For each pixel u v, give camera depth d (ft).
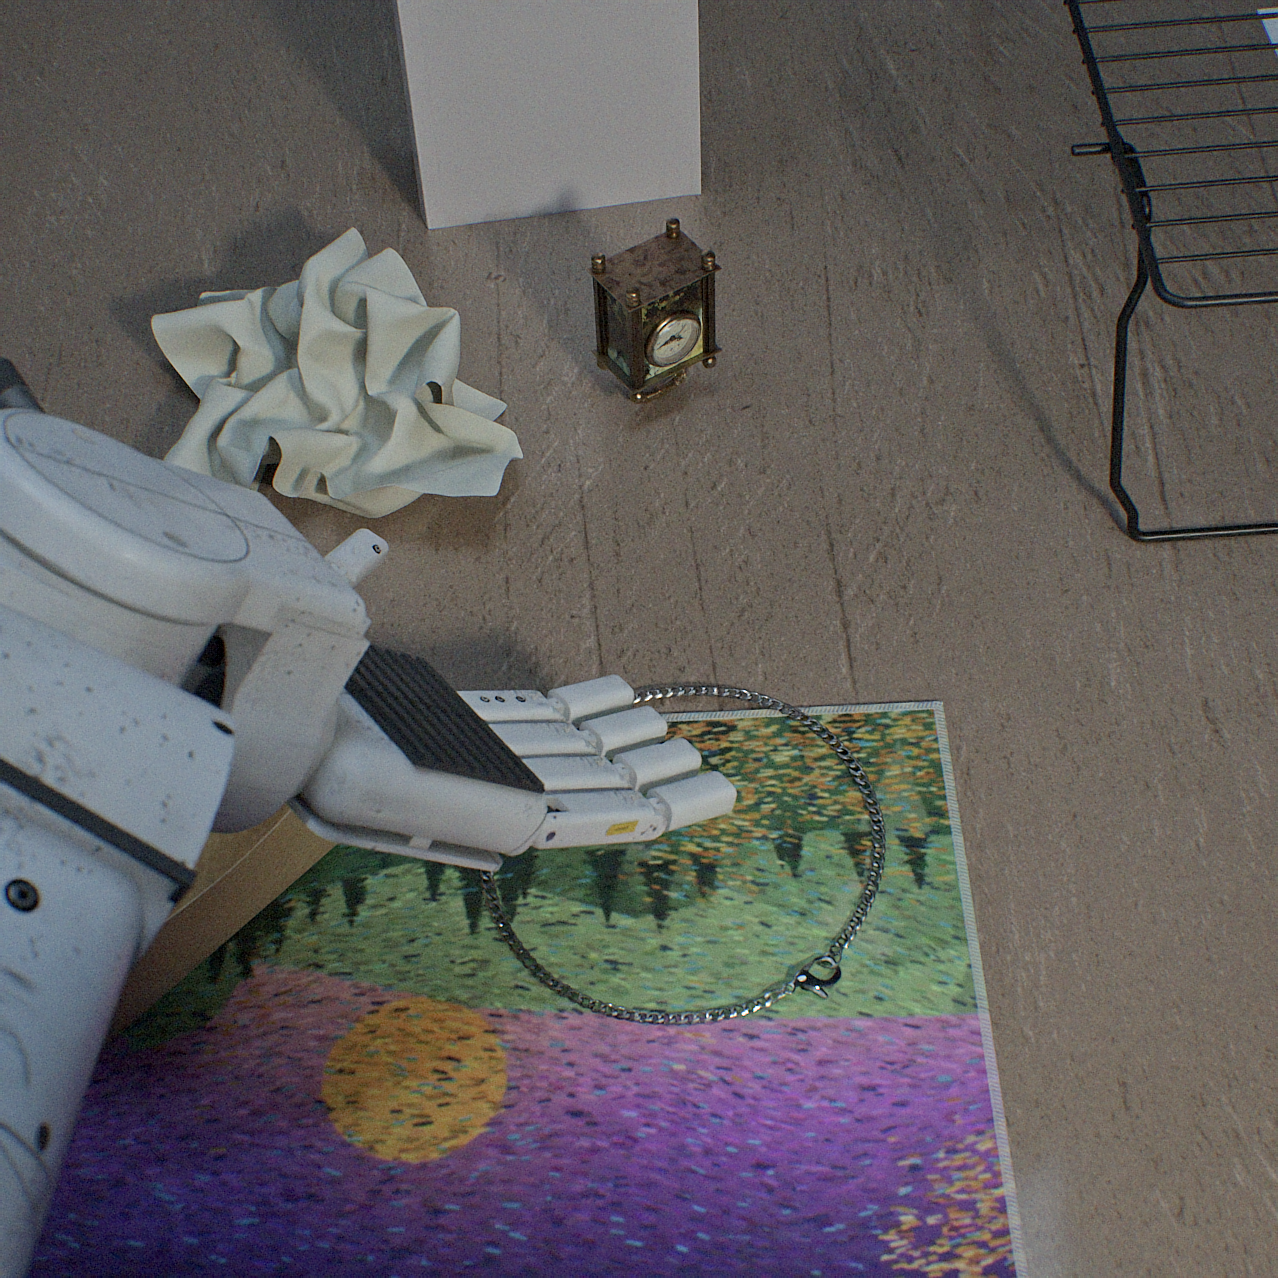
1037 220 3.484
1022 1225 2.447
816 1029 2.593
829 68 3.741
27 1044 1.555
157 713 1.735
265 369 3.252
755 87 3.715
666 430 3.223
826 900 2.703
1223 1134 2.507
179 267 3.478
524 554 3.083
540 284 3.427
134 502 1.939
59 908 1.623
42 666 1.695
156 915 1.698
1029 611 2.991
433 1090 2.560
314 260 3.182
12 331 3.398
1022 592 3.012
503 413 3.255
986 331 3.332
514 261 3.462
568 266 3.451
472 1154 2.508
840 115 3.662
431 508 3.142
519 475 3.177
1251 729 2.857
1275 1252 2.418
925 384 3.266
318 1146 2.520
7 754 1.649
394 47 3.815
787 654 2.958
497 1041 2.597
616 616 3.008
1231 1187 2.467
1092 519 3.090
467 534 3.109
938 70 3.728
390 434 3.123
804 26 3.815
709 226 3.499
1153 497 3.112
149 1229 2.464
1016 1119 2.526
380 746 2.197
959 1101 2.530
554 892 2.722
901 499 3.125
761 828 2.772
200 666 2.195
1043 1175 2.483
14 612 1.742
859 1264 2.413
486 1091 2.557
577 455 3.198
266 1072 2.581
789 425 3.222
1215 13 3.802
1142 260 2.754
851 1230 2.437
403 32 3.240
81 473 1.927
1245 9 3.807
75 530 1.842
